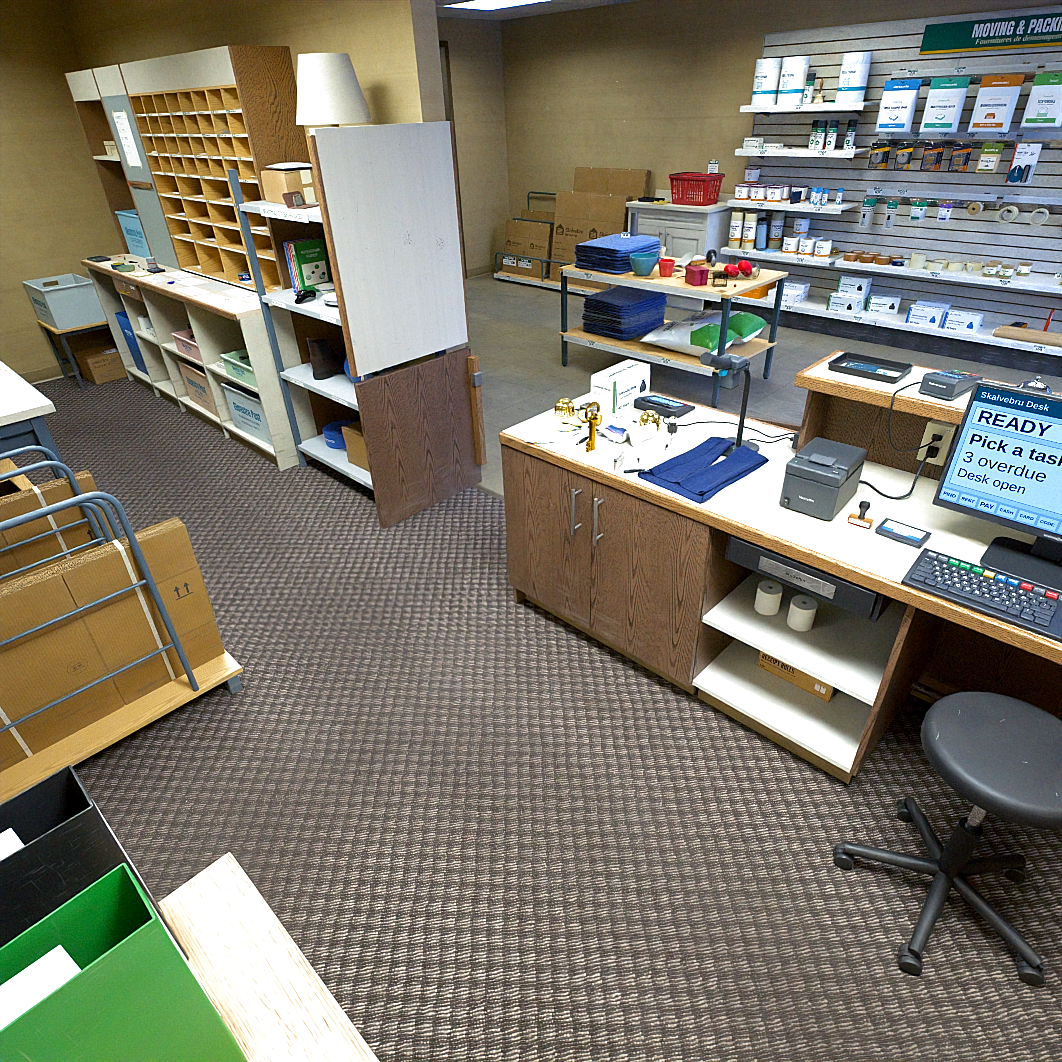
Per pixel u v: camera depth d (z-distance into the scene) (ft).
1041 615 4.574
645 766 6.703
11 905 2.172
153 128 12.371
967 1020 4.794
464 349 10.539
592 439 7.031
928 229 16.810
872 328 17.534
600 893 5.644
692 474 6.489
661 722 7.169
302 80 8.360
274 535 10.584
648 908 5.527
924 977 5.034
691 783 6.521
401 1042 4.790
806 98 16.848
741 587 7.080
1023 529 5.001
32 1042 1.782
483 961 5.225
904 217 17.059
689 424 7.567
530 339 18.918
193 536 10.635
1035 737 4.607
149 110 12.231
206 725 7.334
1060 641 4.432
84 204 16.486
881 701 5.615
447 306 9.980
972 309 16.871
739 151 18.289
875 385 5.845
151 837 6.215
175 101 11.572
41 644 6.194
